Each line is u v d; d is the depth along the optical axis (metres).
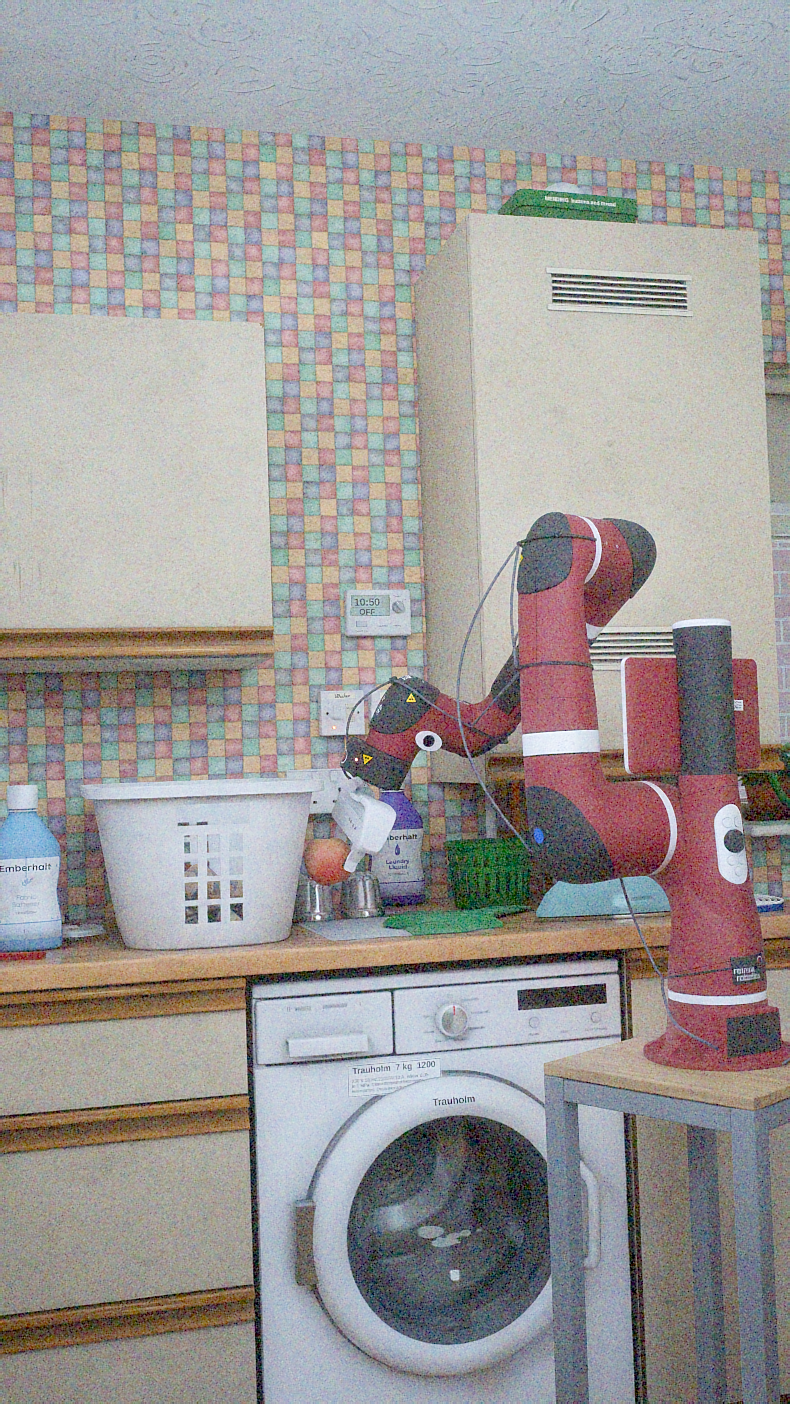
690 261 2.552
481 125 2.764
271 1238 2.103
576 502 2.476
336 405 2.768
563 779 1.894
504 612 2.433
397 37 2.415
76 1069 2.029
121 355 2.353
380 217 2.808
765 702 2.546
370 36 2.409
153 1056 2.056
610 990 2.249
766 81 2.620
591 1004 2.239
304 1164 2.120
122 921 2.164
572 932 2.203
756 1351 1.707
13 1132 2.013
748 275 2.580
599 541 1.968
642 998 2.247
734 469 2.554
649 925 2.237
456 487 2.560
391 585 2.778
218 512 2.380
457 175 2.853
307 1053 2.099
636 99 2.675
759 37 2.457
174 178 2.711
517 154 2.887
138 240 2.688
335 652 2.744
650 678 1.950
